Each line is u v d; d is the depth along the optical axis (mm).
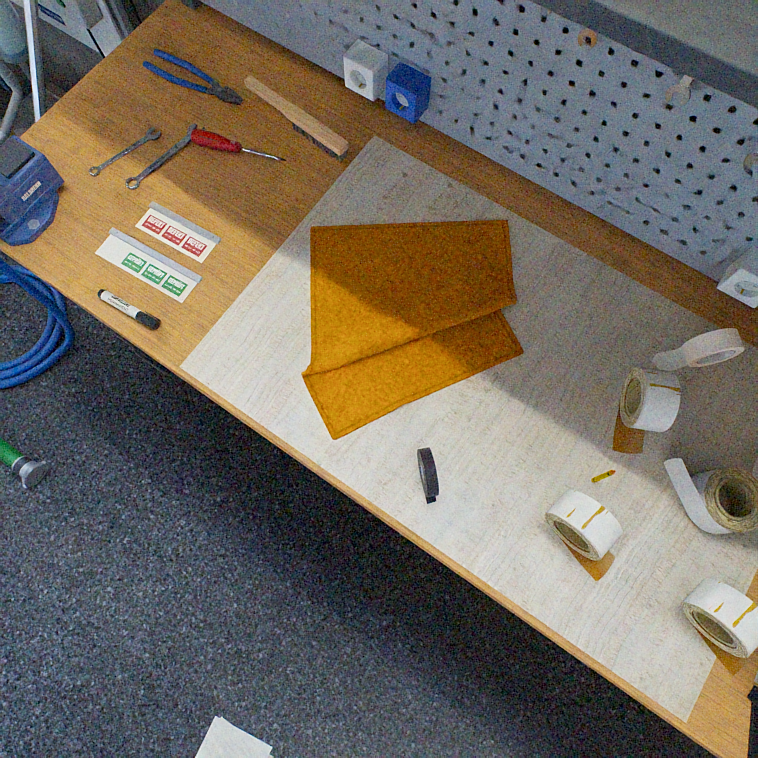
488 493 965
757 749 845
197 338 1059
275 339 1055
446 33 973
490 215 1134
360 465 981
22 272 2077
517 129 1052
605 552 862
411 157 1179
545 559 931
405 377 1026
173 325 1068
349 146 1191
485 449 988
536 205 1143
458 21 941
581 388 1021
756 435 992
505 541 941
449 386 1024
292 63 1262
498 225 1121
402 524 952
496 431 998
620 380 1025
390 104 1120
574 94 924
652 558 931
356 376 1027
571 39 852
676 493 963
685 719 859
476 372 1028
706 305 1072
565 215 1135
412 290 1079
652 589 916
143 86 1245
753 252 951
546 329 1057
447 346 1044
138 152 1191
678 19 469
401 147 1189
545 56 899
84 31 1561
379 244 1111
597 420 1003
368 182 1161
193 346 1054
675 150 899
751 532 942
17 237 1111
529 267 1097
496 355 1038
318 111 1220
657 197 991
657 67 811
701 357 976
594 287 1083
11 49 1535
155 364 1499
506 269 1091
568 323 1061
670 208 994
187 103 1229
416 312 1049
